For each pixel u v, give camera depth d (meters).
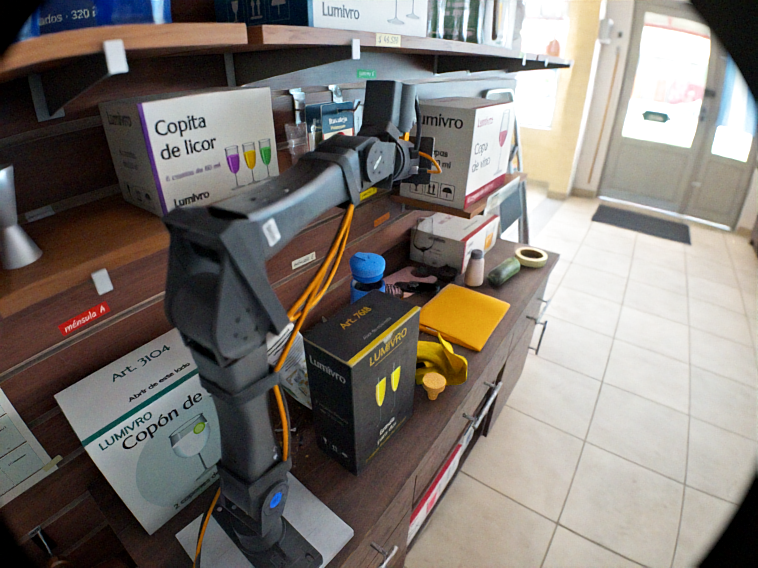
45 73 0.364
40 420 0.507
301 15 0.408
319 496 0.590
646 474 1.268
